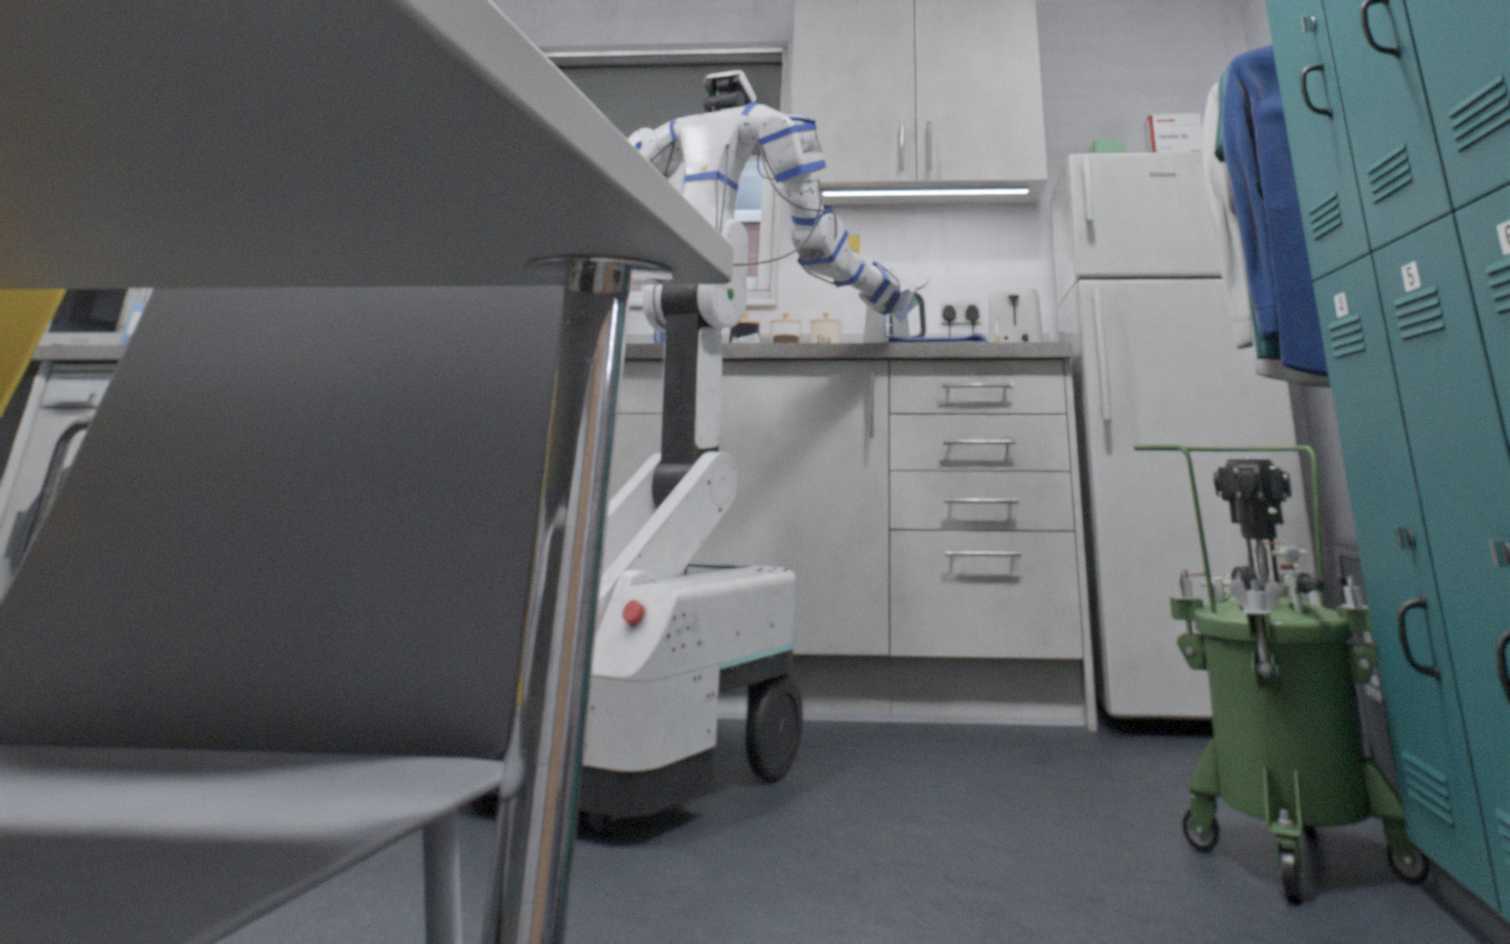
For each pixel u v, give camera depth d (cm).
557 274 61.8
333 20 27.4
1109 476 267.5
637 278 63.1
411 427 73.3
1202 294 284.9
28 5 26.6
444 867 55.4
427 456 71.9
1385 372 163.5
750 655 207.0
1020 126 342.4
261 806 47.6
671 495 223.1
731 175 267.3
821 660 265.7
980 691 260.6
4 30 28.1
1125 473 267.5
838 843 175.7
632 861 167.4
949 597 264.1
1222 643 175.2
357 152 39.1
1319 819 159.7
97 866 39.3
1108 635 252.9
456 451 72.0
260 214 48.9
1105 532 262.2
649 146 276.1
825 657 265.9
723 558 271.2
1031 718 257.5
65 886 37.1
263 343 78.1
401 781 52.5
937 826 184.2
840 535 271.7
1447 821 145.6
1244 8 385.5
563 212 48.3
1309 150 194.9
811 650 261.2
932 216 365.0
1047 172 368.8
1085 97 379.6
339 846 42.5
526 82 34.4
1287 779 162.5
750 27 400.5
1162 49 385.5
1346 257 178.2
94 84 32.1
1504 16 126.9
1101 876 162.1
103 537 70.2
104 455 73.9
